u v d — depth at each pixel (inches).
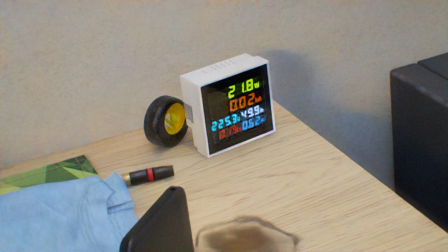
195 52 39.04
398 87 41.02
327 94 42.31
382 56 42.79
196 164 35.72
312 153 35.50
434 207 40.91
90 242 31.13
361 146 44.05
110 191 33.77
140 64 38.26
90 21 36.80
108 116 38.48
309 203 32.44
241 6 39.15
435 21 43.30
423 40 43.40
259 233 31.14
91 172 35.77
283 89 41.32
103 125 38.53
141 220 21.16
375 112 43.70
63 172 36.00
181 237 22.49
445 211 40.16
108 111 38.40
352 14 41.40
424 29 43.21
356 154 44.09
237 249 30.42
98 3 36.67
